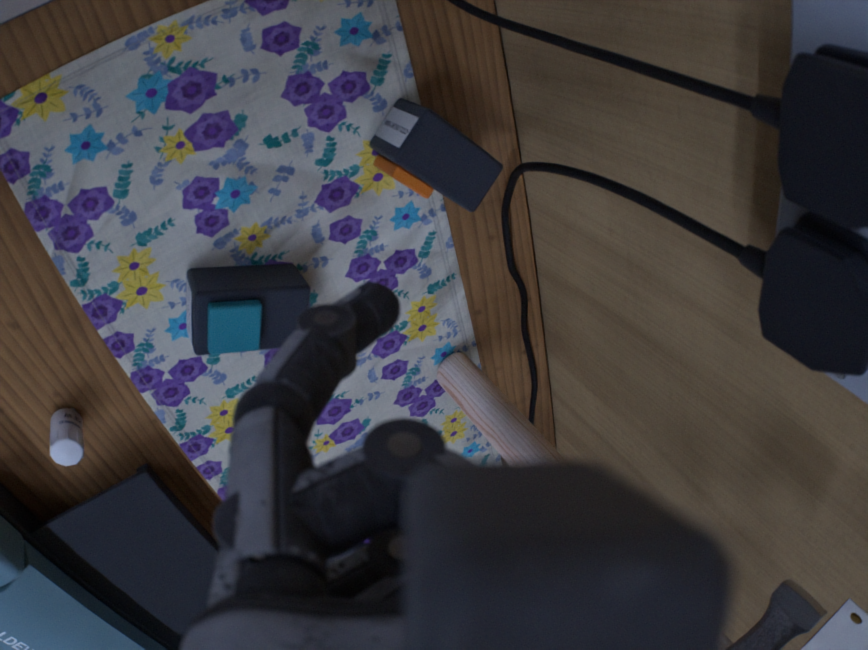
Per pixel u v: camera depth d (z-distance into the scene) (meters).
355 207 0.364
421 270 0.414
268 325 0.334
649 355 0.389
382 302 0.173
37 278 0.285
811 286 0.169
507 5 0.334
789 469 0.301
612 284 0.391
